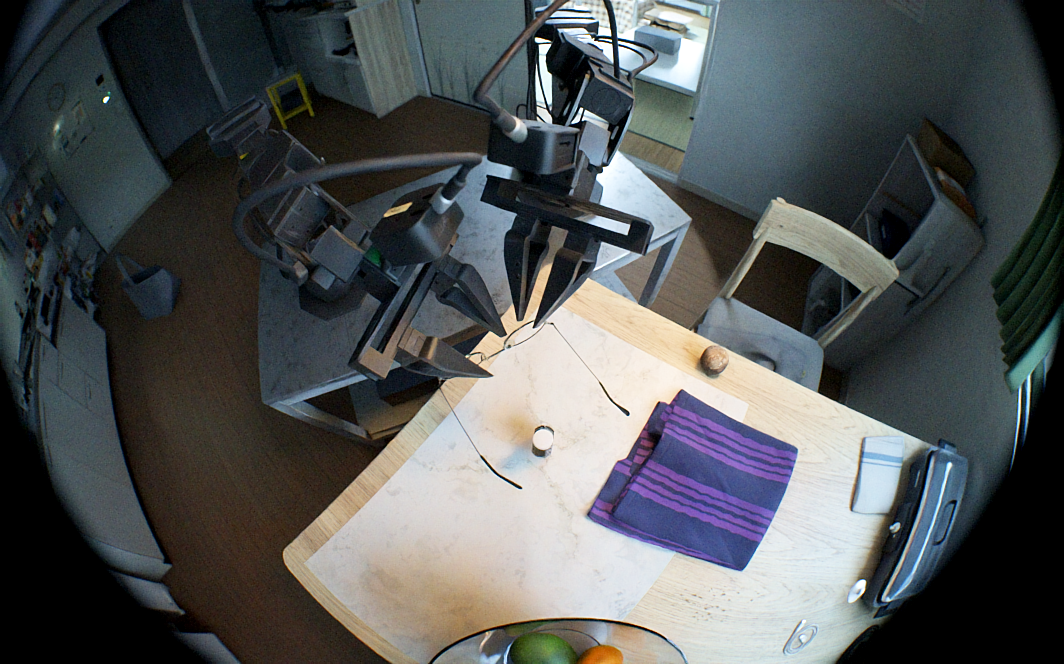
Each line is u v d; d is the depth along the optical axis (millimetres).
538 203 820
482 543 311
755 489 299
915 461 194
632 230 248
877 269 491
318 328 616
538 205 815
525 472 385
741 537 259
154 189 2077
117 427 624
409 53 2411
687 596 217
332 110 2688
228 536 545
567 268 258
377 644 161
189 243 1665
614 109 290
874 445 274
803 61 959
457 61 2216
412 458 397
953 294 414
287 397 516
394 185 1891
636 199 826
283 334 602
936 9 356
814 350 664
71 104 820
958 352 305
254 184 248
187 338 1175
